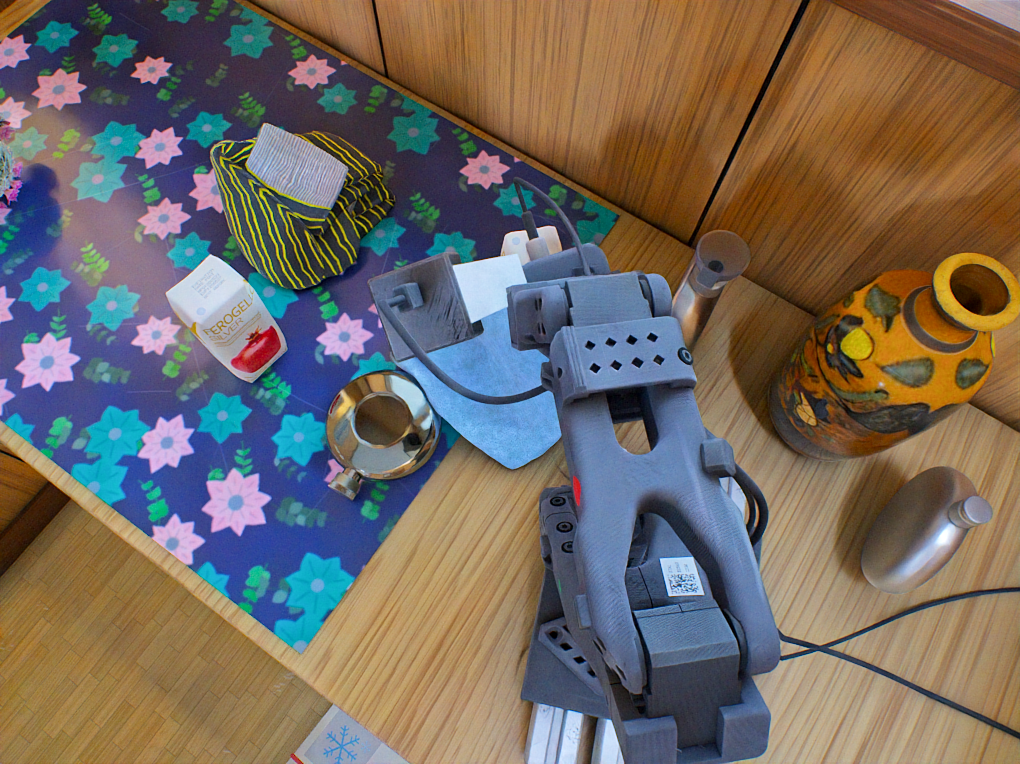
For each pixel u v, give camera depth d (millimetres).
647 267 585
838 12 370
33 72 648
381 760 984
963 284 372
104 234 587
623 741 240
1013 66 313
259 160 530
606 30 469
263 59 657
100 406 533
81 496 510
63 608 1178
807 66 405
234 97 640
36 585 1191
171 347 551
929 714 466
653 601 285
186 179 608
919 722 464
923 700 469
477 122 635
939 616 489
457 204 602
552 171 618
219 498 509
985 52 316
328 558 495
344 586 489
